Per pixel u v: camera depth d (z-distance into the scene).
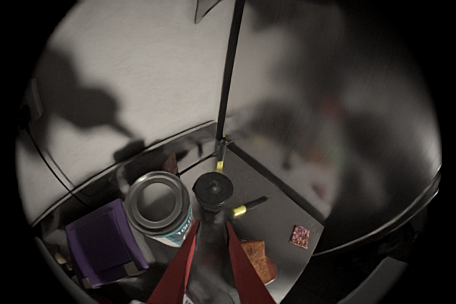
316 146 0.278
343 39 0.117
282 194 0.390
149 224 0.136
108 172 0.254
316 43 0.166
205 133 0.475
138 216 0.139
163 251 0.224
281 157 0.373
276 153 0.381
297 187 0.369
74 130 0.148
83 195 0.199
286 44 0.213
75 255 0.065
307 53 0.193
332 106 0.211
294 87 0.257
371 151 0.168
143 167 0.346
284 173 0.388
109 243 0.127
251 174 0.434
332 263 0.738
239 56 0.315
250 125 0.409
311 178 0.320
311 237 0.285
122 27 0.114
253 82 0.329
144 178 0.184
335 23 0.106
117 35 0.119
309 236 0.287
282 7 0.155
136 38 0.155
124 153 0.298
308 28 0.155
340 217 0.274
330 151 0.253
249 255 0.214
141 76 0.224
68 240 0.076
